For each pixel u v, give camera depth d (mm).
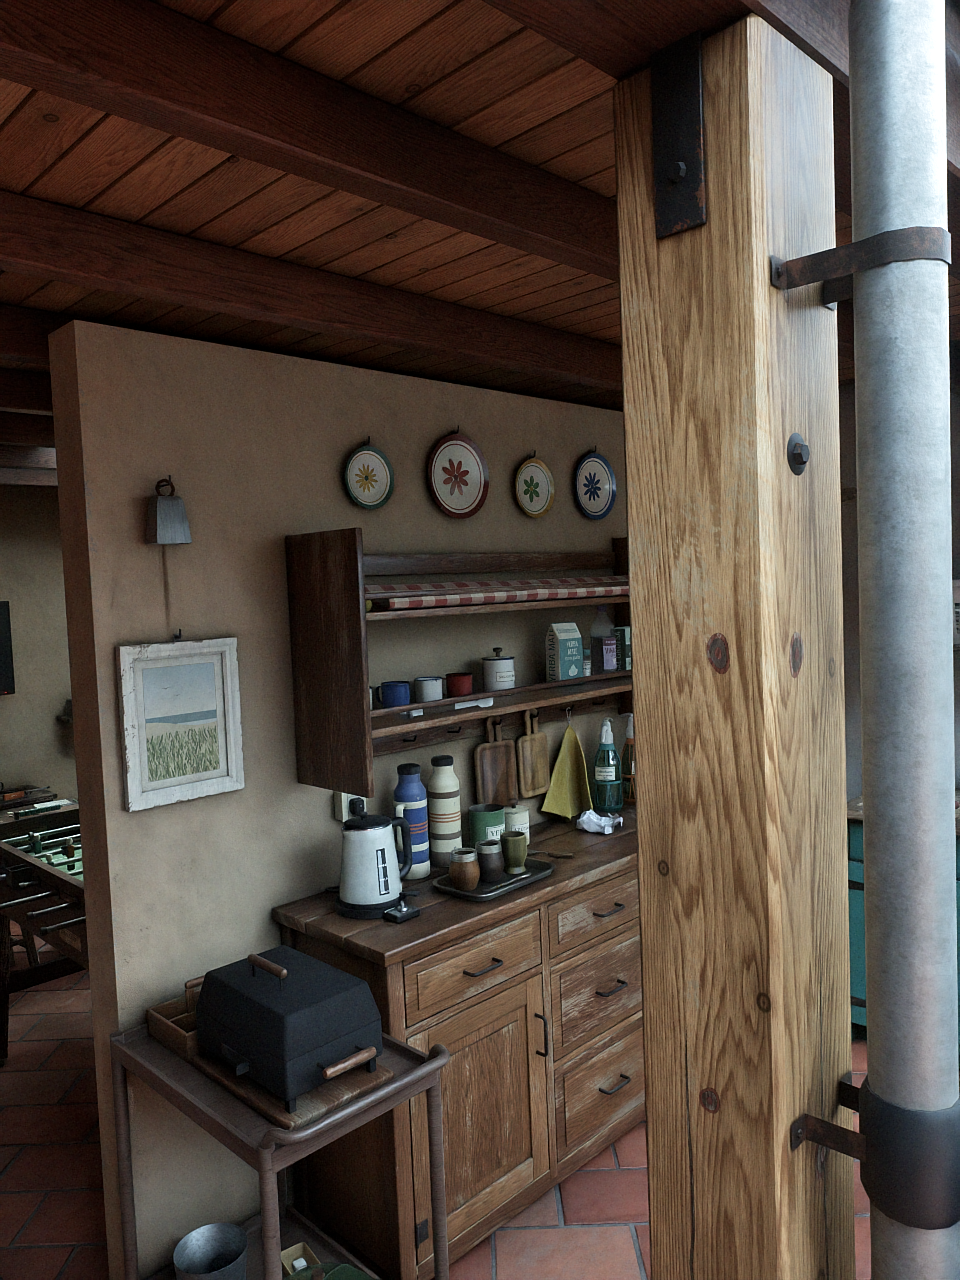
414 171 1416
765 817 795
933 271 727
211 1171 2239
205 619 2214
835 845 873
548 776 3030
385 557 2580
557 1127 2471
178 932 2173
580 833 2909
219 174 1598
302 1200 2367
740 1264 843
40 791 5352
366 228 1865
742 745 806
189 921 2192
